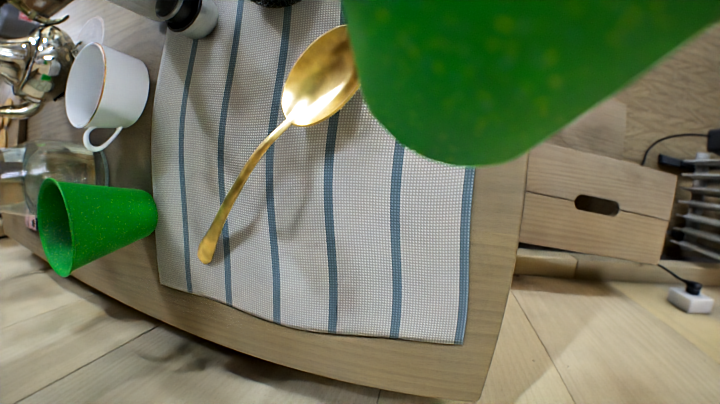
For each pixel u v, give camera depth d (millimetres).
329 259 231
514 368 339
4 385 181
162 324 393
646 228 456
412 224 211
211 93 246
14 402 169
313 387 310
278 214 239
